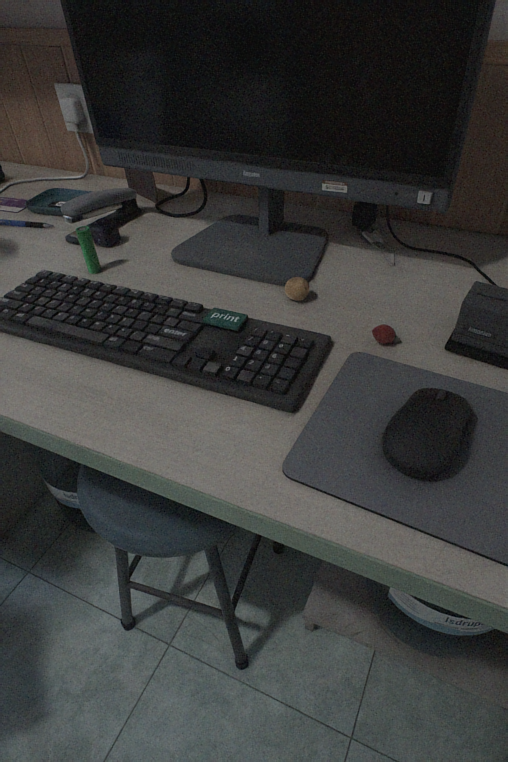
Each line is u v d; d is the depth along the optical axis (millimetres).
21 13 866
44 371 533
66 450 466
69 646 1020
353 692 943
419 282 652
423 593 359
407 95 523
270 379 486
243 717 917
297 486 411
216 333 557
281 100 581
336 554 376
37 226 812
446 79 500
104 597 1096
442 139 536
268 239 736
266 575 1125
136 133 692
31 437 482
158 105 651
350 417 464
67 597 1098
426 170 563
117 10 595
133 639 1027
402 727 898
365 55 516
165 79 624
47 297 618
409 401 437
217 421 470
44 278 658
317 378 513
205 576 1127
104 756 878
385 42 501
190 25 570
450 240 742
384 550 365
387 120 547
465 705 922
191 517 707
